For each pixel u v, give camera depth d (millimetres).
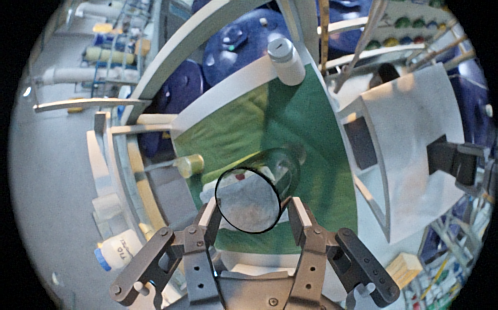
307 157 274
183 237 72
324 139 254
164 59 177
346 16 959
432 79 104
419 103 149
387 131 209
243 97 309
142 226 3667
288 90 264
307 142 269
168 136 3586
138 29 2199
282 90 270
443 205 119
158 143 3354
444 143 112
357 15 870
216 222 100
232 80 313
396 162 207
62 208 1138
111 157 191
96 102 144
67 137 1653
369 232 928
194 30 145
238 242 401
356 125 645
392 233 218
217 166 375
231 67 1848
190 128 397
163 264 61
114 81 1221
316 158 266
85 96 2233
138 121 347
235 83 311
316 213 284
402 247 728
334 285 285
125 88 2656
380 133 218
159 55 181
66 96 1416
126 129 286
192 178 431
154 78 209
